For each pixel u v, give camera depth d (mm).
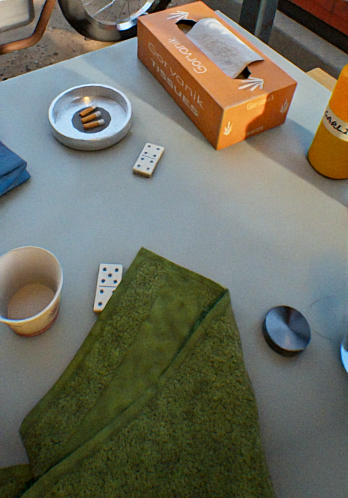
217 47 612
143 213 496
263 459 315
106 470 315
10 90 647
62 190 517
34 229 479
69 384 367
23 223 484
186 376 363
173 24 647
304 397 367
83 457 319
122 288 419
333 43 1784
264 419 355
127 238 473
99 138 547
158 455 325
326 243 471
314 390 371
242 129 561
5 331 402
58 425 340
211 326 376
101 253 459
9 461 334
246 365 384
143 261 448
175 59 588
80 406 354
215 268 449
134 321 401
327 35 1795
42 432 334
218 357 361
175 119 607
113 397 360
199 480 313
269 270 448
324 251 465
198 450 326
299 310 419
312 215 497
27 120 602
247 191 520
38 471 315
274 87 545
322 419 356
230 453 319
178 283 432
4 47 1559
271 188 524
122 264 451
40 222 485
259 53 597
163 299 420
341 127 481
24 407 359
